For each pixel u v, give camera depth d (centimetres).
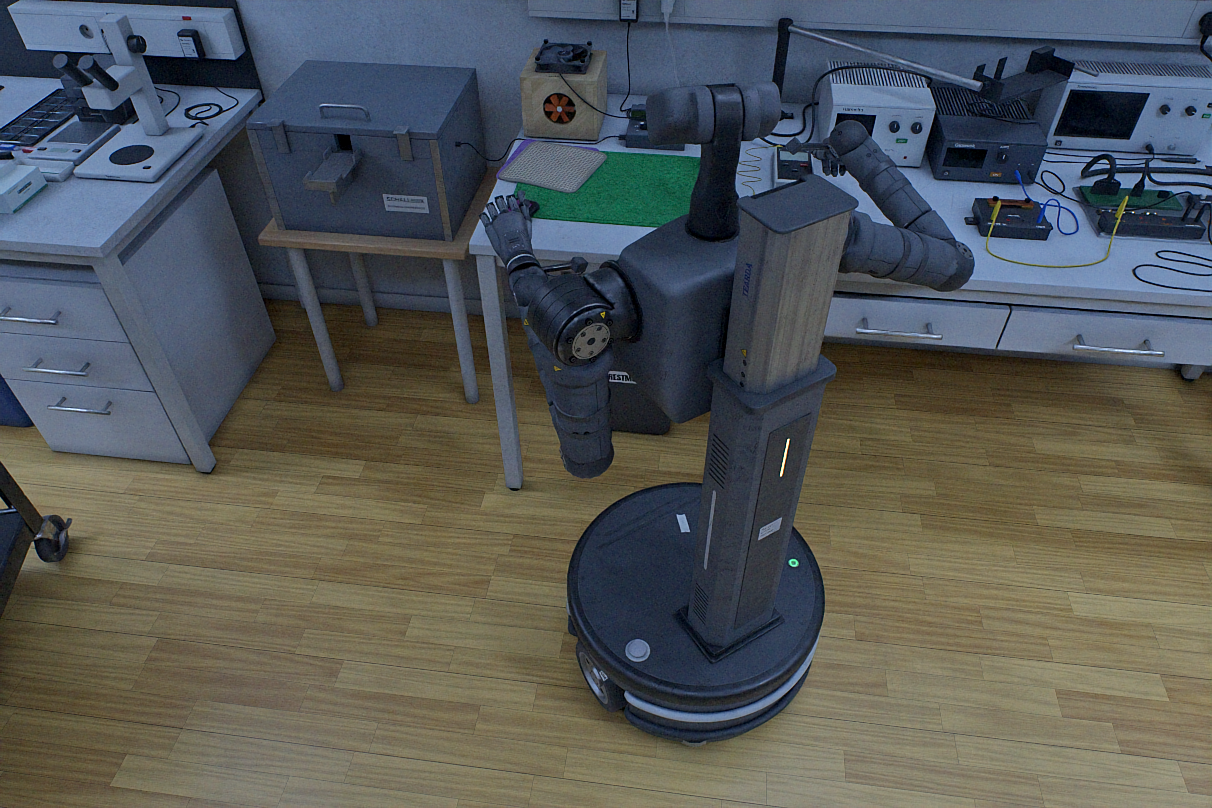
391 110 200.6
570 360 118.4
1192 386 254.8
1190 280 161.2
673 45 213.6
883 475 229.5
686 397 126.6
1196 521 217.7
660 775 171.2
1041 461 233.0
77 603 201.2
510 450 214.8
